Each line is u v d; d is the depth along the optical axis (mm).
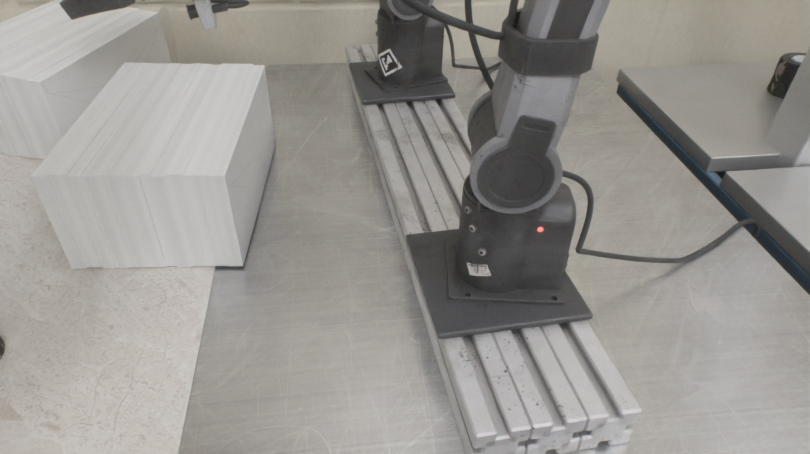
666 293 559
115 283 556
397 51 771
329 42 973
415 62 787
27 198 660
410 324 522
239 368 482
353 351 497
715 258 600
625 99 960
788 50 1087
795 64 858
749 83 930
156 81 658
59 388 464
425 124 733
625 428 426
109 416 445
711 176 761
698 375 485
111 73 757
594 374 440
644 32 1031
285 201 667
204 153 538
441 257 524
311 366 484
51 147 704
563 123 380
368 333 513
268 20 941
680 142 818
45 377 472
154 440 429
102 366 481
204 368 482
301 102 864
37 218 632
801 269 625
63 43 733
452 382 441
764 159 765
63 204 524
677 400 466
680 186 702
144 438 431
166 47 862
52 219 533
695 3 1010
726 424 450
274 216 645
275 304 539
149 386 466
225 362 487
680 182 709
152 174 511
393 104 775
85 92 717
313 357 492
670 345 509
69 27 778
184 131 572
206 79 665
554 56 360
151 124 579
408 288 558
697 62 1079
